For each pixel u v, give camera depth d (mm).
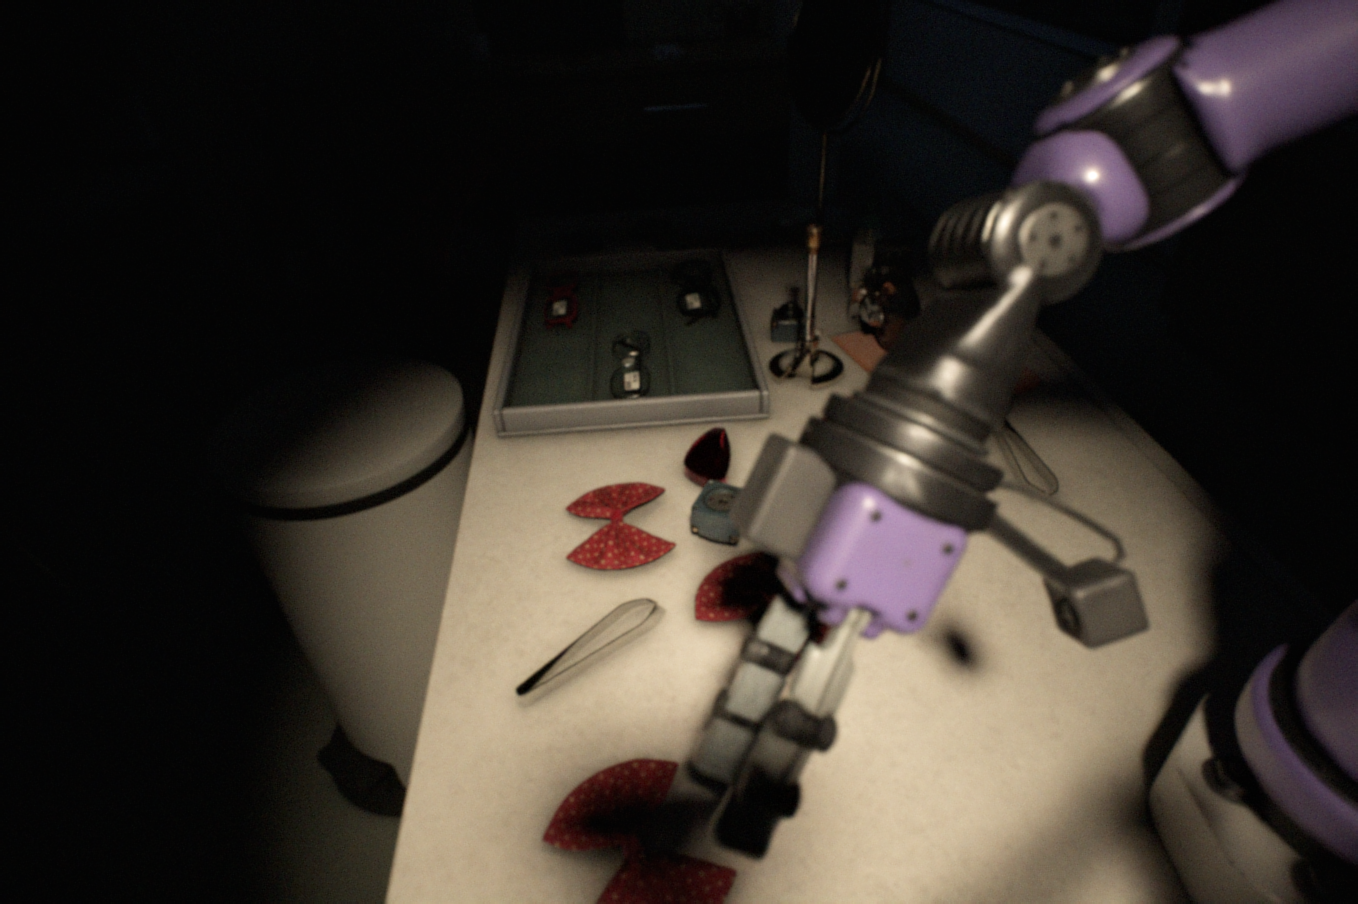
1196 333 2340
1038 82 3682
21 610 1799
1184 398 2247
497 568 592
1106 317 2663
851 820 422
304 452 1017
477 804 440
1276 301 2042
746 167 2615
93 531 2016
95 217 4109
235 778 1424
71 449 2332
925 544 243
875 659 506
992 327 239
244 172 2828
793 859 407
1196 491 622
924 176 3962
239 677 1610
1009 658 501
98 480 2197
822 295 943
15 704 1585
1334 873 331
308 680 1595
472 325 2192
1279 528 1802
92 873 1297
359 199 2569
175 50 2586
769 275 998
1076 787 430
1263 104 222
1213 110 227
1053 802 424
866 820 421
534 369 821
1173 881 388
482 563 598
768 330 878
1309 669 340
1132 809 418
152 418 2450
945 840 410
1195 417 2170
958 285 267
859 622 251
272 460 1008
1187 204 242
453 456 1088
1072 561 567
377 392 1127
